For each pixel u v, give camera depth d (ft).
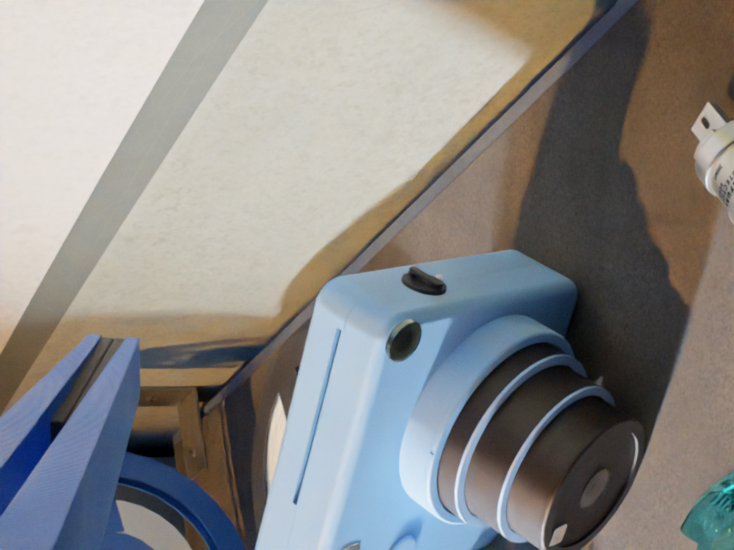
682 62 1.464
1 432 0.530
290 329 2.453
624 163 1.560
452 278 1.532
